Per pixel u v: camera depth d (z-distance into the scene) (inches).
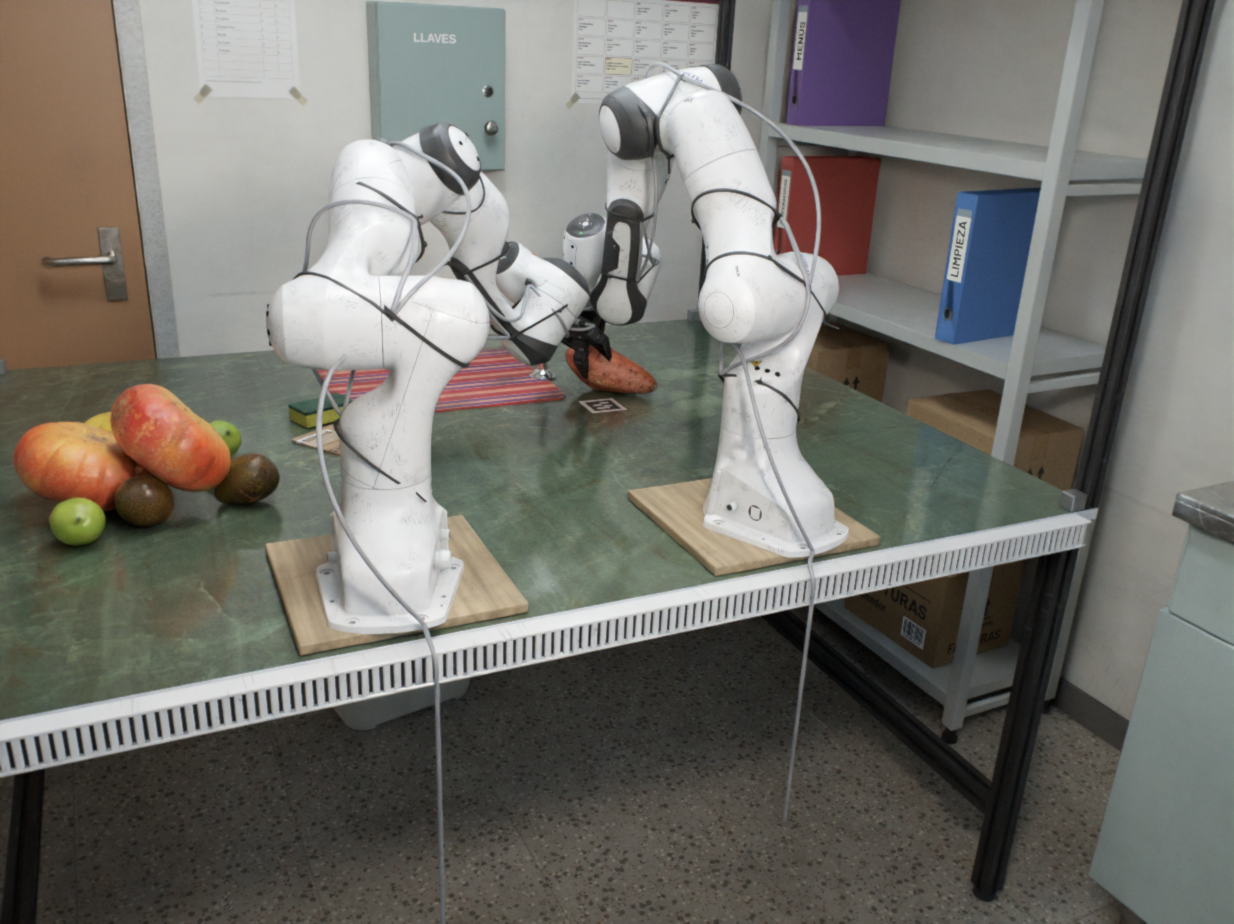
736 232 55.39
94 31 83.81
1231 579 63.33
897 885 79.99
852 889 79.41
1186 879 68.88
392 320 46.98
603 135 59.97
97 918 73.78
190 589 52.42
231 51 88.65
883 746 96.03
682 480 68.34
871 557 59.30
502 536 59.51
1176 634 67.17
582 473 68.72
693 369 92.00
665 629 53.65
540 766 91.29
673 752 93.90
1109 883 74.60
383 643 48.54
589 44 102.45
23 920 62.50
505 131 101.73
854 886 79.71
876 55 107.49
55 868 77.95
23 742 41.64
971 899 78.98
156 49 86.17
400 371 48.26
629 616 52.32
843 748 95.50
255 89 90.50
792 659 109.12
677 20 105.68
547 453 71.78
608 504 64.27
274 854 80.22
